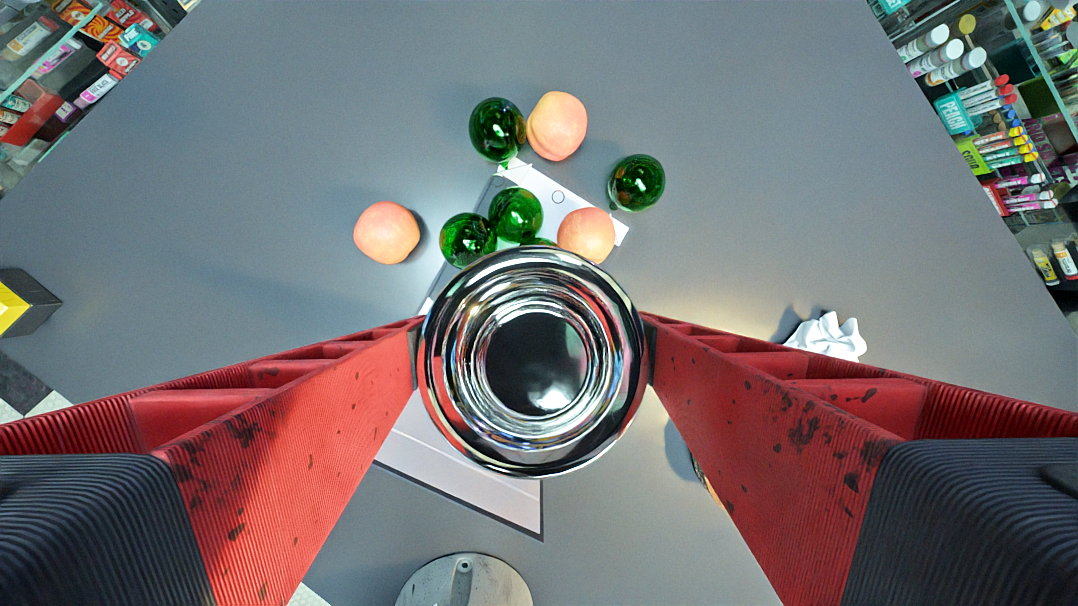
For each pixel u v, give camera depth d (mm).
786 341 564
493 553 572
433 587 524
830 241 547
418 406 338
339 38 458
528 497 309
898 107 528
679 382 69
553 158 461
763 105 512
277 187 475
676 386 71
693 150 512
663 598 608
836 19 504
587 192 508
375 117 473
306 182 477
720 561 608
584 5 476
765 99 511
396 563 560
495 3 467
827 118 522
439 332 89
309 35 454
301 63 458
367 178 482
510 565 577
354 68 463
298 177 475
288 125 466
